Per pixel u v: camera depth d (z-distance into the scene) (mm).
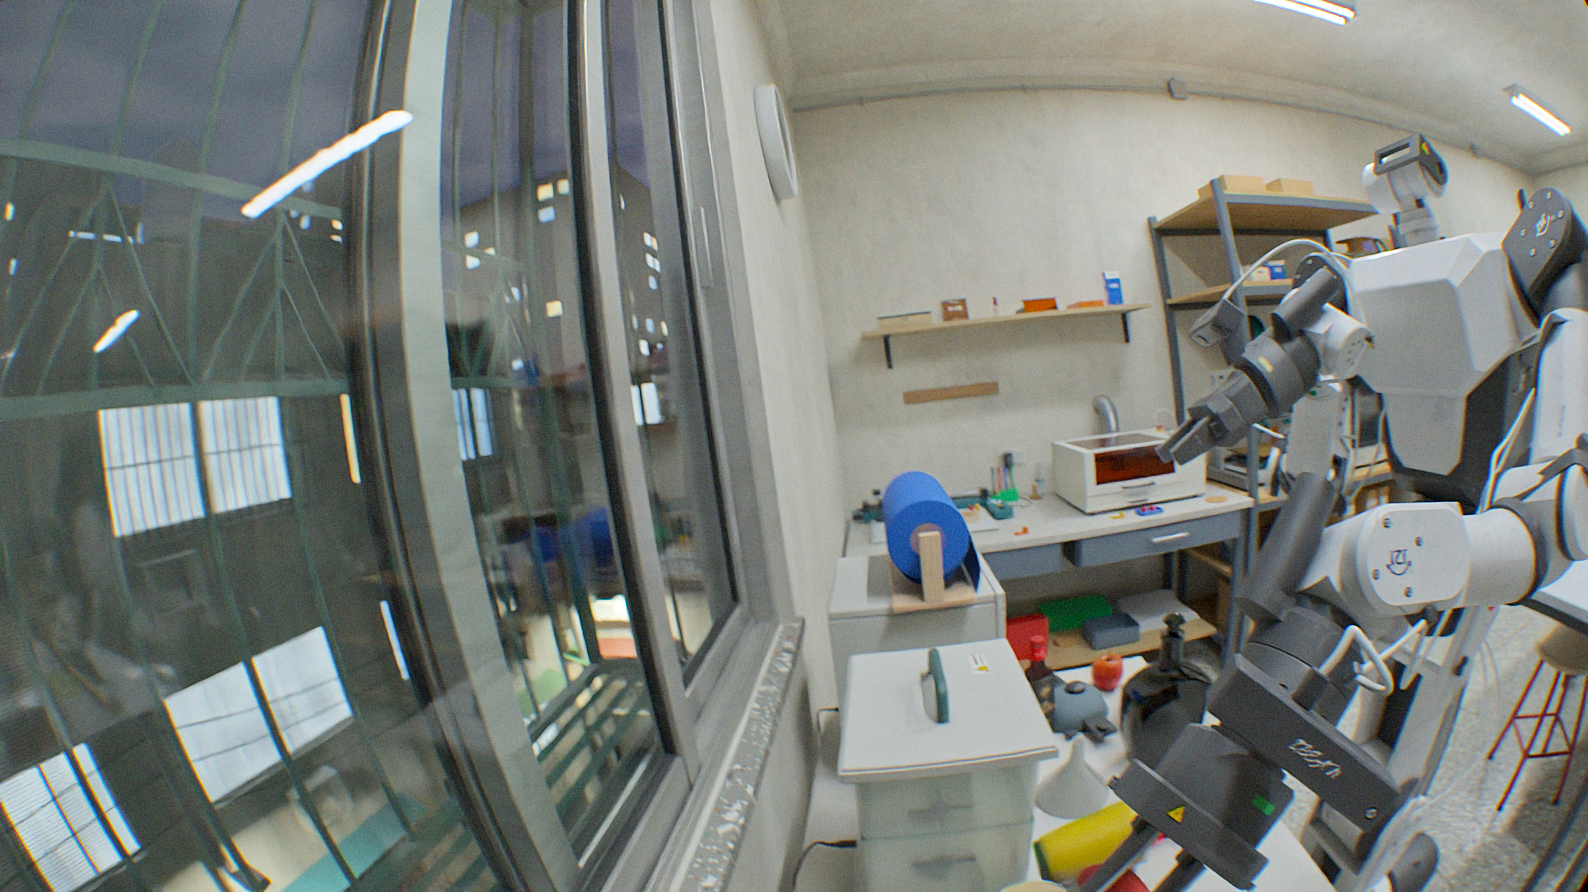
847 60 2119
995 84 2167
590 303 413
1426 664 361
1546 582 129
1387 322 392
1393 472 431
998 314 2159
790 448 1052
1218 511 1594
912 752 399
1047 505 2078
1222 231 1558
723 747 529
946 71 2173
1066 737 723
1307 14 1224
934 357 2345
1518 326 216
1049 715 719
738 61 1026
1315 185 1903
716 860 378
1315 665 204
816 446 1514
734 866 389
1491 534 167
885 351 2371
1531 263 168
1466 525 184
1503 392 245
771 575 868
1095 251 2182
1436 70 1087
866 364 2392
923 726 432
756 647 770
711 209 809
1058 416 2282
